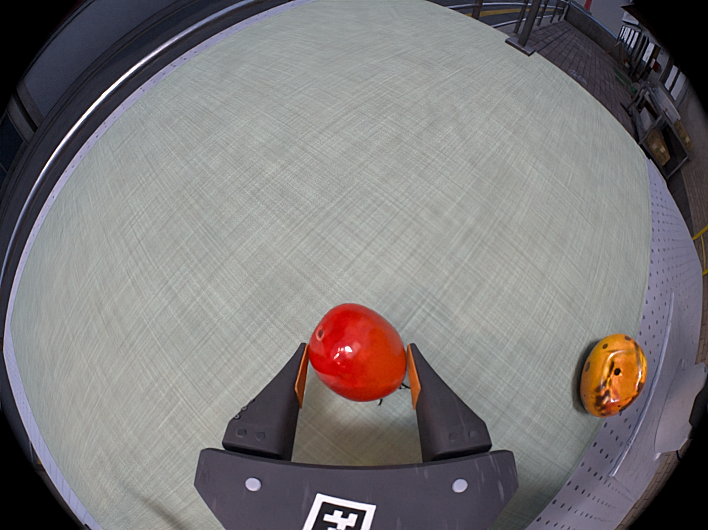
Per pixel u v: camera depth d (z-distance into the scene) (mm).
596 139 287
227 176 246
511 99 295
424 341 199
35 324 183
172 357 191
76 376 172
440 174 246
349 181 242
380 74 298
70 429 142
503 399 182
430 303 208
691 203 741
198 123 275
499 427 174
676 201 1024
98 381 175
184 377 186
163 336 196
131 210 237
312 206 234
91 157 277
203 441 169
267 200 236
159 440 164
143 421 168
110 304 203
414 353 155
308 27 357
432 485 71
